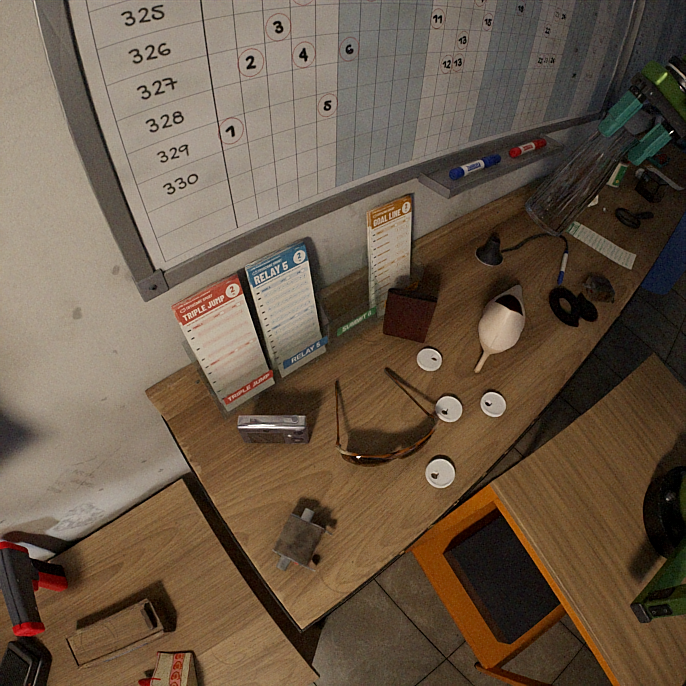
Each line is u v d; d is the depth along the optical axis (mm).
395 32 330
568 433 605
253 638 504
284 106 325
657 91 313
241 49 259
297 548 403
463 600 1040
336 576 409
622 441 592
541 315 666
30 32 154
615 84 787
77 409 413
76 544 565
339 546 431
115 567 551
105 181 261
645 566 452
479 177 523
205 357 464
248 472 485
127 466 555
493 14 379
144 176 285
